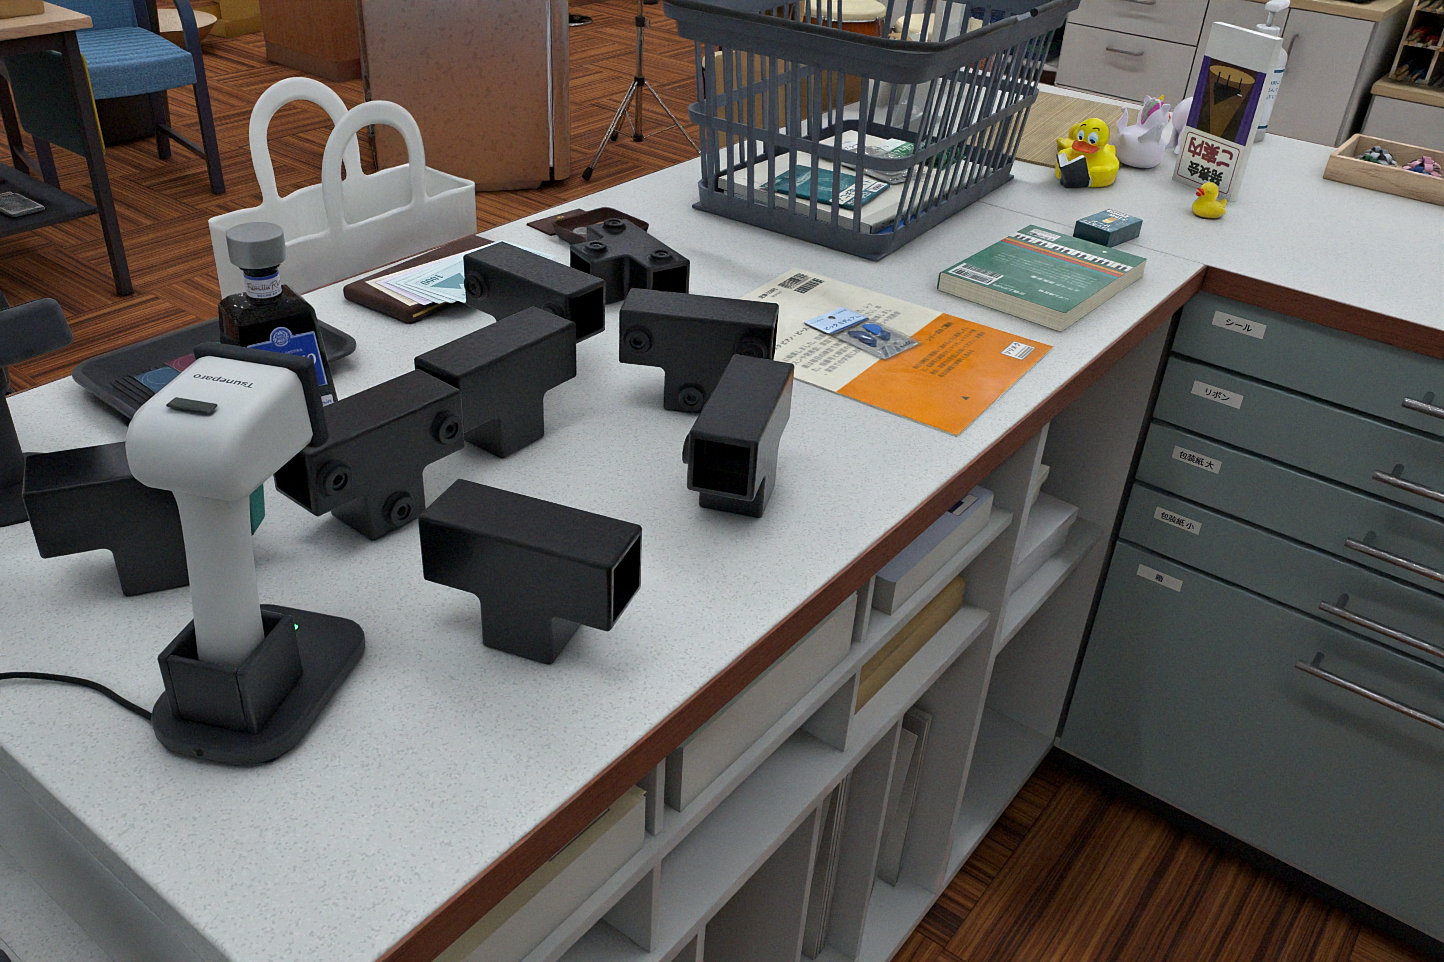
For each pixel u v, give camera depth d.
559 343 0.978
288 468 0.843
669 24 6.418
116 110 4.240
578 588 0.725
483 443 0.979
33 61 3.198
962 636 1.324
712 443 0.915
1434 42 3.701
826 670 1.048
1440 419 1.339
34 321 0.793
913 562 1.134
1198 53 3.895
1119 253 1.378
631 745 0.716
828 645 1.030
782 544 0.896
